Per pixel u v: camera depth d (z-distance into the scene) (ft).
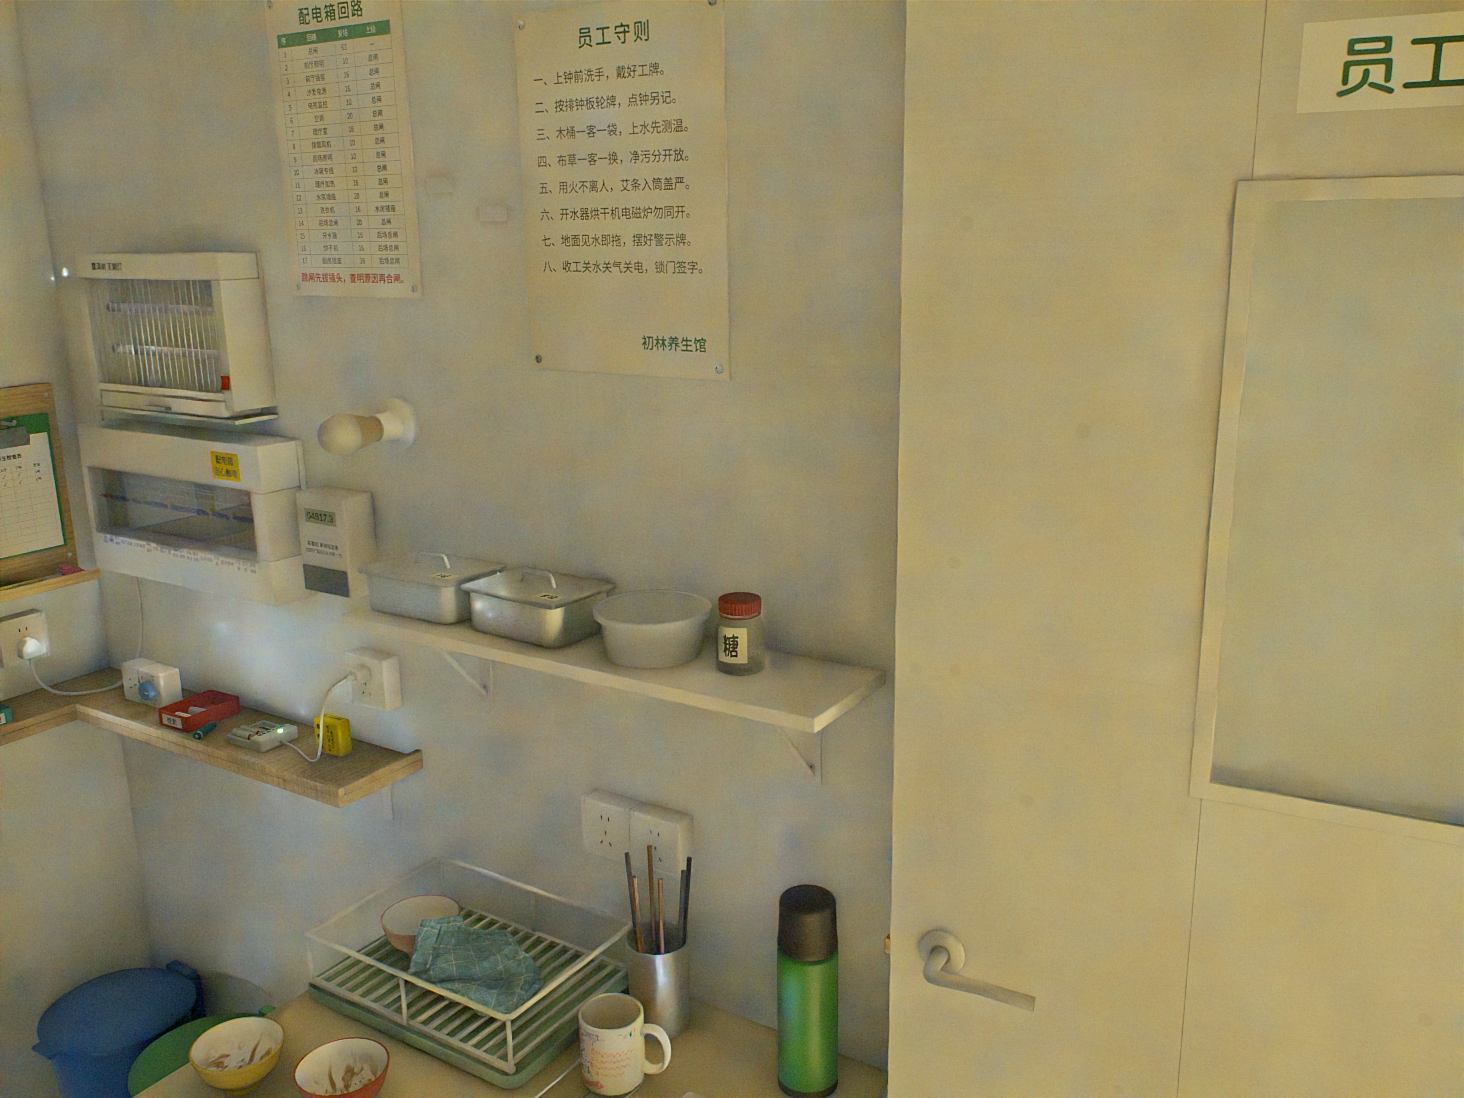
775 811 5.488
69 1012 7.778
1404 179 3.388
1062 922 4.357
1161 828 4.117
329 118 6.022
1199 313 3.711
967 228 3.972
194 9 6.392
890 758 5.111
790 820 5.454
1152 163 3.679
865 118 4.578
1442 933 3.786
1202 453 3.796
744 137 4.861
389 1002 5.889
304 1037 5.666
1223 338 3.696
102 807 8.249
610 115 5.154
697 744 5.645
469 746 6.470
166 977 8.134
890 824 5.179
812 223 4.784
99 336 7.062
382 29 5.720
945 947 4.596
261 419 6.628
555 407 5.668
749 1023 5.712
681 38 4.900
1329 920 3.933
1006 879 4.420
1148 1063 4.326
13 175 7.305
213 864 8.023
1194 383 3.762
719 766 5.603
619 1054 5.185
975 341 4.041
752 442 5.142
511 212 5.563
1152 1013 4.278
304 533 6.495
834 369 4.867
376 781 6.420
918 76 3.936
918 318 4.111
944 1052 4.700
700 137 4.949
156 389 6.808
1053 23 3.718
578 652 5.272
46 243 7.510
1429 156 3.359
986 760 4.353
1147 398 3.834
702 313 5.120
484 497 6.029
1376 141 3.407
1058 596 4.103
